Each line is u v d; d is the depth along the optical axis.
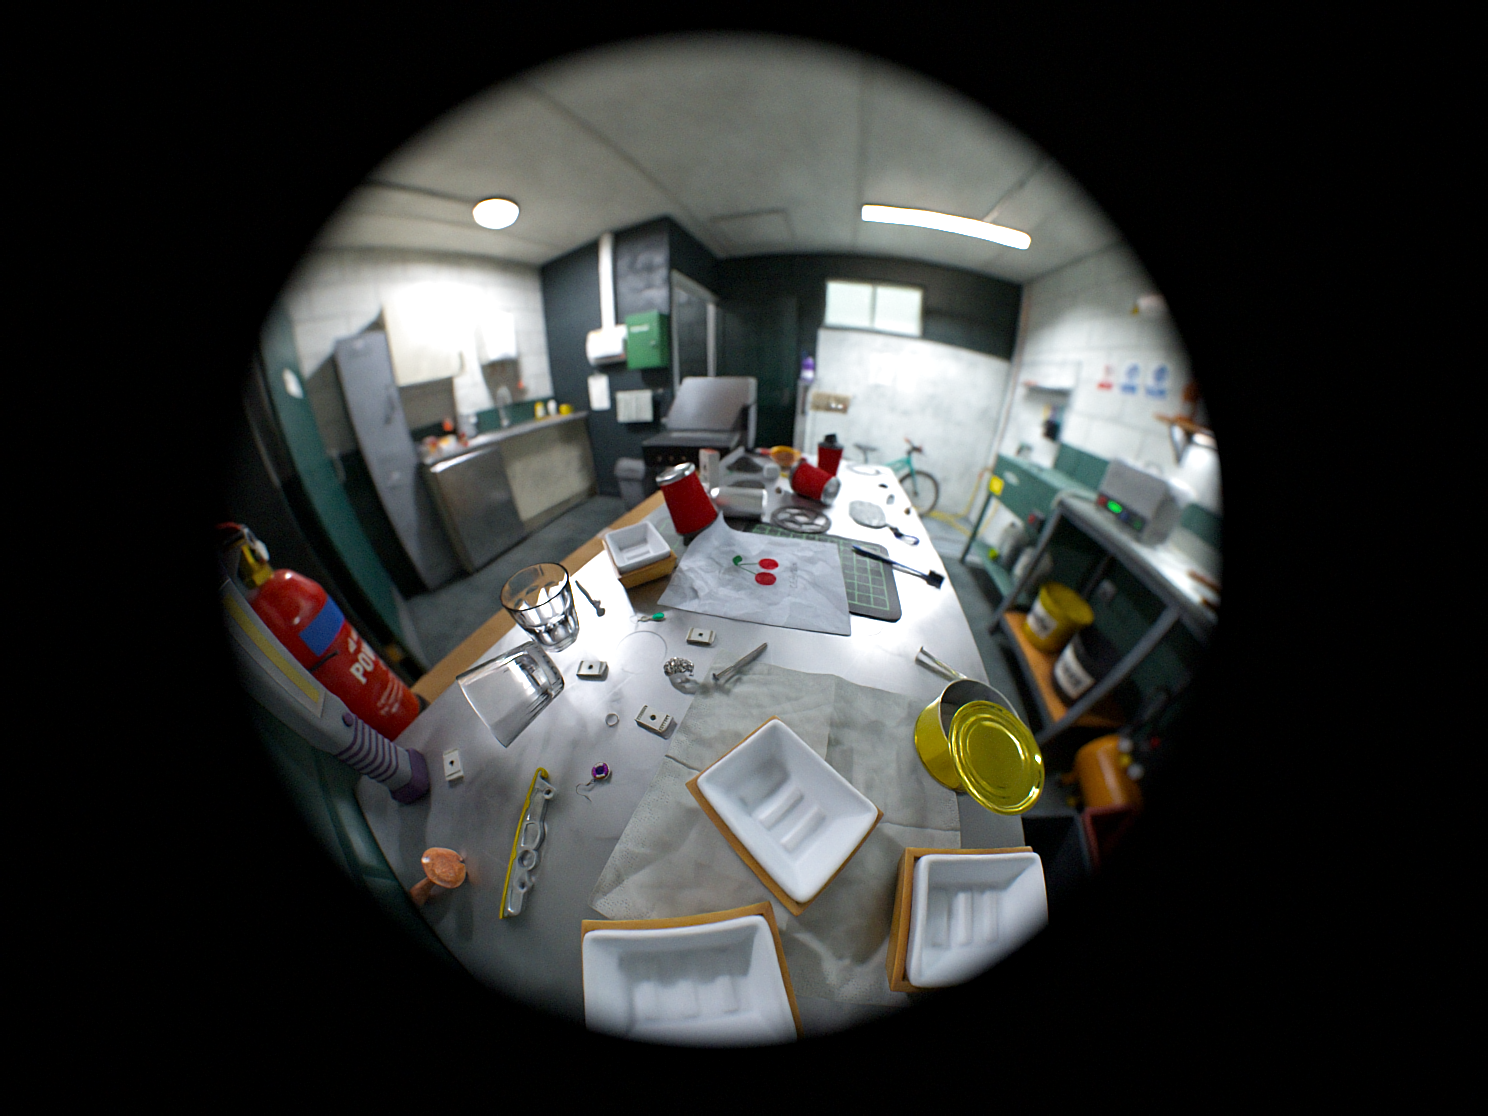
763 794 0.176
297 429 0.429
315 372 0.660
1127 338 0.524
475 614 1.415
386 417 1.061
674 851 0.150
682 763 0.216
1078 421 1.024
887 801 0.171
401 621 1.011
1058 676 0.703
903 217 1.060
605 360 2.089
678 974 0.066
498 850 0.125
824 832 0.146
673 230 1.514
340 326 0.697
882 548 0.516
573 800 0.177
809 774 0.178
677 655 0.324
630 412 2.281
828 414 2.707
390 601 1.005
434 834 0.115
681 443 1.287
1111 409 0.745
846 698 0.263
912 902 0.085
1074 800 0.400
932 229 1.133
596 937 0.073
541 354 2.286
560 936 0.083
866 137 0.555
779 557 0.492
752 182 1.039
